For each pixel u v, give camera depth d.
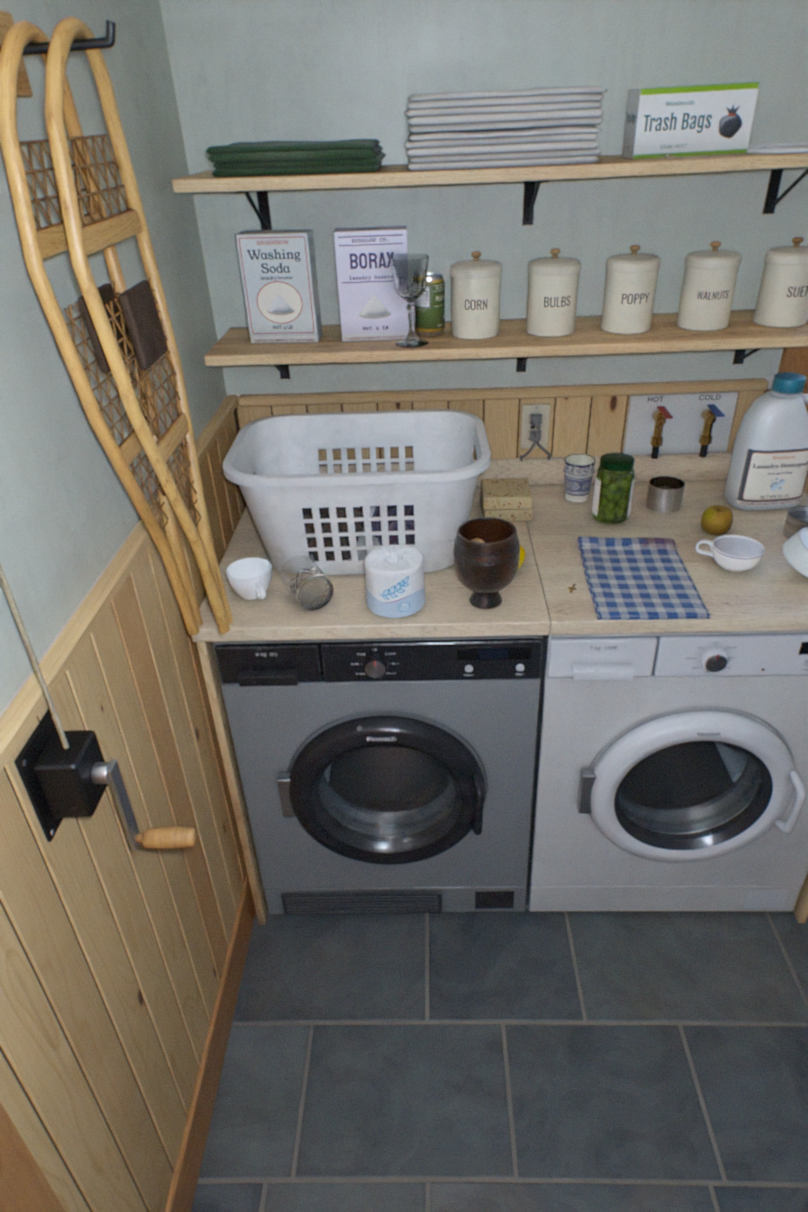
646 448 1.984
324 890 1.985
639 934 1.975
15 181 0.857
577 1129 1.611
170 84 1.581
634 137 1.485
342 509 1.755
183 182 1.464
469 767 1.688
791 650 1.553
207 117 1.630
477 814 1.696
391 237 1.595
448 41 1.556
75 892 1.068
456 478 1.483
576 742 1.699
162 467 1.067
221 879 1.769
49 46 0.835
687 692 1.620
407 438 1.802
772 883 1.940
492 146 1.438
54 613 1.043
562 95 1.402
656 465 1.987
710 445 1.978
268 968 1.930
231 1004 1.812
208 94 1.609
